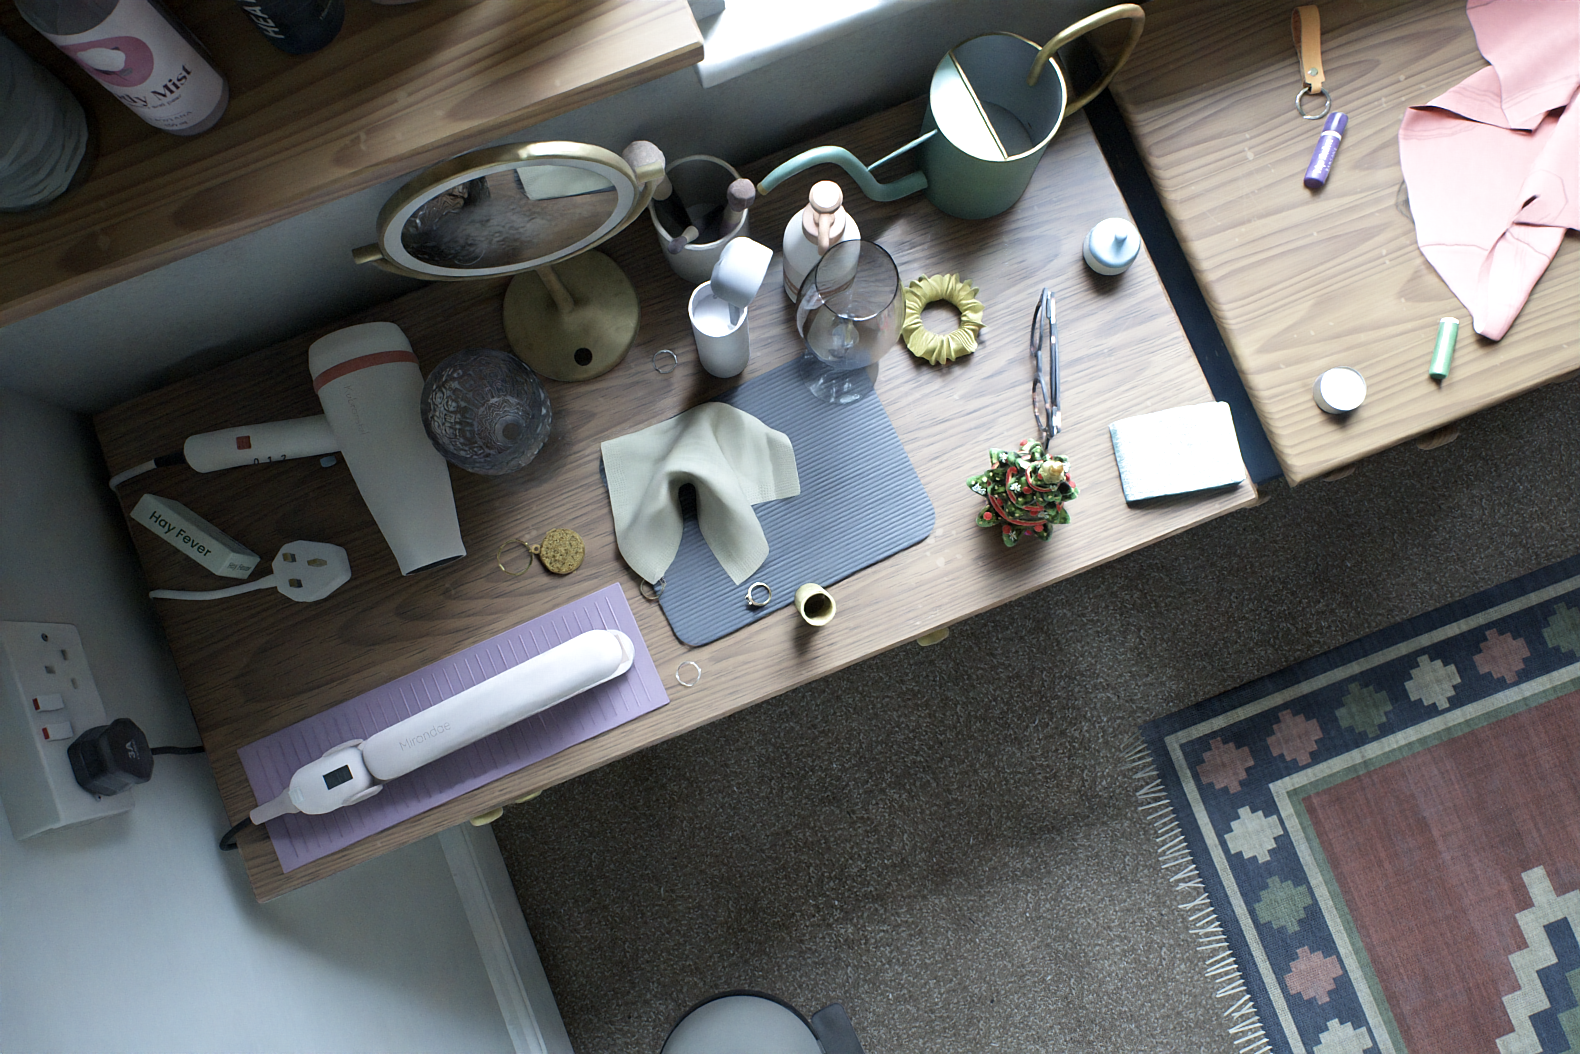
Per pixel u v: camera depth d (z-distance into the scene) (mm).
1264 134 1019
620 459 989
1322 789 1699
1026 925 1684
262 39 555
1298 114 1021
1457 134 1016
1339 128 1002
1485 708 1711
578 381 1006
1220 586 1736
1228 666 1724
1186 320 1098
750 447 990
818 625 983
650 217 1022
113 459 999
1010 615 1732
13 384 954
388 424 924
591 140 936
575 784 1706
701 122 979
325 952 1109
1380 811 1696
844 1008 1671
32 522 916
